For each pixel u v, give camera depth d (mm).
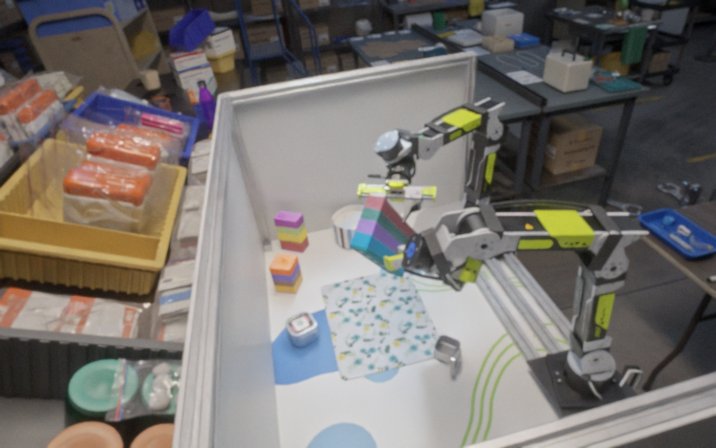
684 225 1623
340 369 1124
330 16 5532
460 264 702
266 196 1505
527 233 670
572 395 944
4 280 1073
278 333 1248
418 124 1472
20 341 695
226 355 672
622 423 379
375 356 1146
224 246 693
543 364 1032
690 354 2011
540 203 722
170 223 1256
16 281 1284
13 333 696
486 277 1344
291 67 4890
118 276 1103
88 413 658
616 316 2240
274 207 1537
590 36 4139
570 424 384
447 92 1427
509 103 2494
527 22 6086
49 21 2986
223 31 2834
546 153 2902
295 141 1411
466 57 1341
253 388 822
